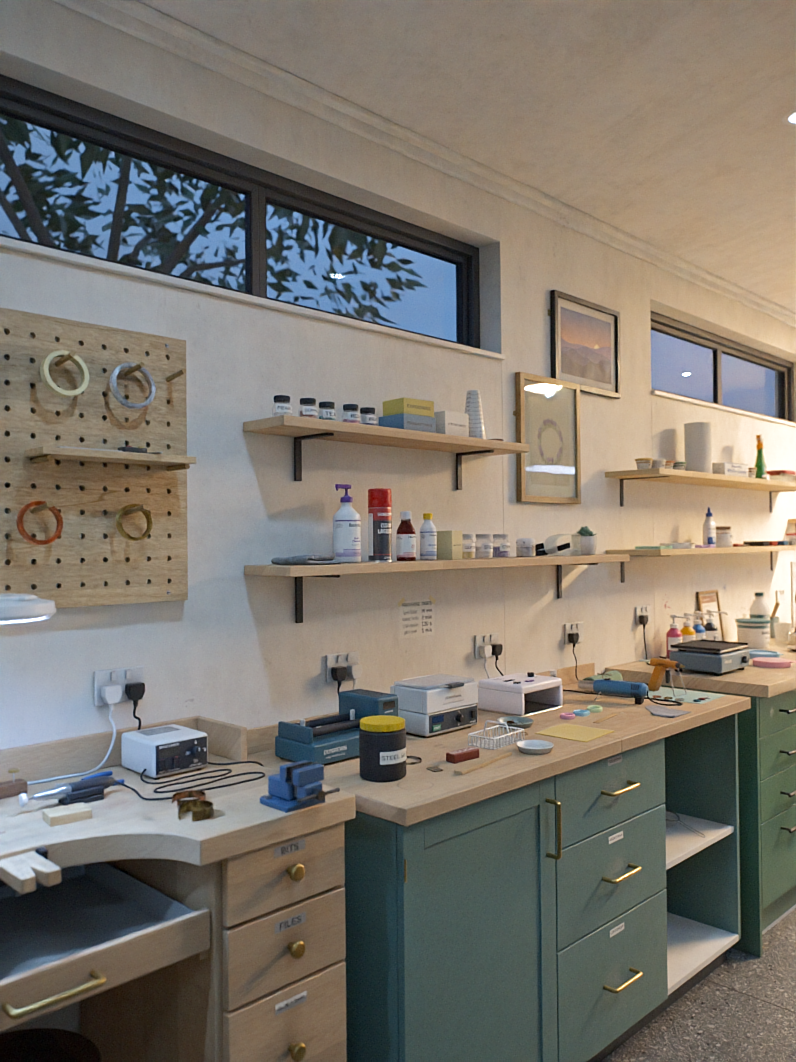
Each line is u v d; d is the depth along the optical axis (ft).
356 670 7.723
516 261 9.670
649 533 11.678
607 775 7.327
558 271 10.250
